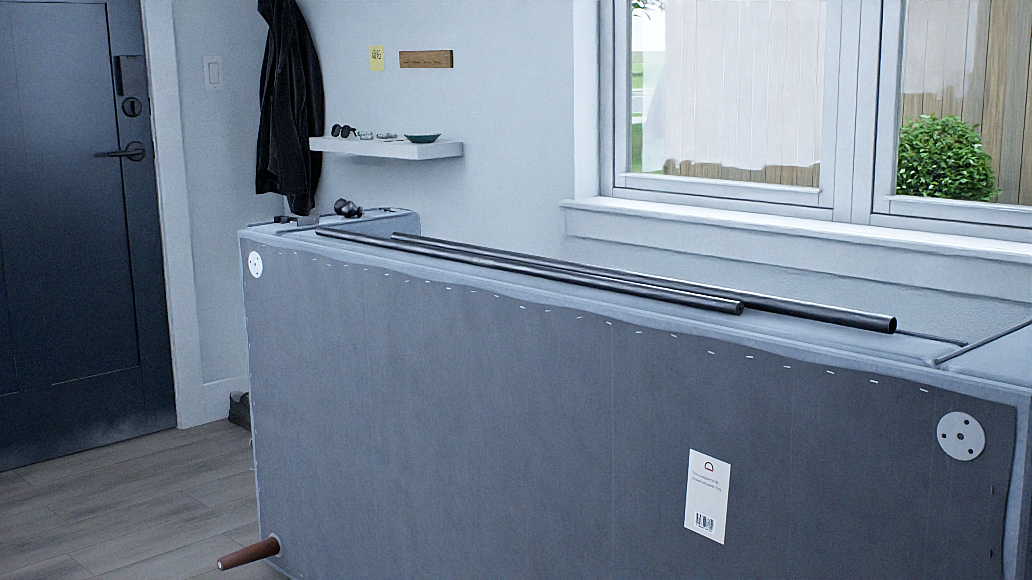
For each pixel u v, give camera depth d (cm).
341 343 232.1
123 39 345.6
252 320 258.8
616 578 182.4
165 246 364.2
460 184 320.8
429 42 320.8
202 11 362.3
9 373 337.0
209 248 376.2
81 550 285.8
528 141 297.2
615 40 282.4
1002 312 209.9
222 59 369.6
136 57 346.2
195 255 373.0
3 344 334.6
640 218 270.6
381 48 337.8
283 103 358.9
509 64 297.8
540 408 189.4
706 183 268.5
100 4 340.0
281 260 244.8
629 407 174.0
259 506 271.6
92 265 350.0
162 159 358.3
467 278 198.8
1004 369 134.8
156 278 364.6
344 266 226.9
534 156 296.4
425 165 331.4
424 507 219.7
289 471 257.3
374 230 268.6
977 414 132.2
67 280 345.2
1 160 325.7
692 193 272.2
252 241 252.9
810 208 247.8
